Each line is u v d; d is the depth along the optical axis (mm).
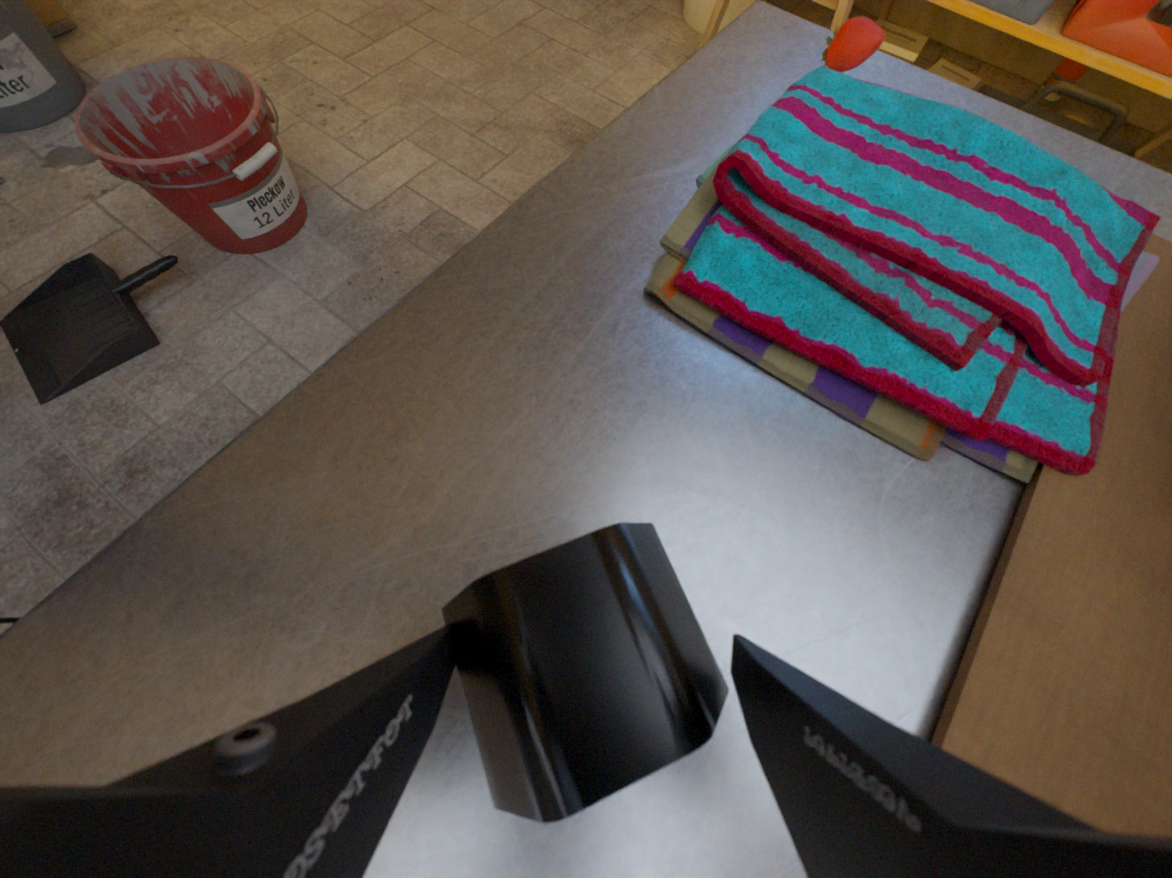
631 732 79
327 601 134
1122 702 129
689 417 164
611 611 86
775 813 119
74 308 870
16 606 672
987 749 122
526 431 159
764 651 93
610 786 75
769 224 173
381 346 170
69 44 1184
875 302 162
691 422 163
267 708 123
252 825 50
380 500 147
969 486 159
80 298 881
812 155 179
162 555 137
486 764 93
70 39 1192
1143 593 141
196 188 781
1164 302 190
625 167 215
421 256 973
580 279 187
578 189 208
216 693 124
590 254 193
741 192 176
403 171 1070
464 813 116
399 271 954
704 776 122
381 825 75
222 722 121
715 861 115
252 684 125
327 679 126
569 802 74
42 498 734
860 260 167
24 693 122
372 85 1187
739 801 120
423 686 87
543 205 203
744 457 159
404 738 81
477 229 1012
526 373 168
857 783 60
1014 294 158
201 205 814
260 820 51
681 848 115
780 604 140
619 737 78
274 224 916
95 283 896
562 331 176
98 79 1137
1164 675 132
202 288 910
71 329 853
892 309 161
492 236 194
